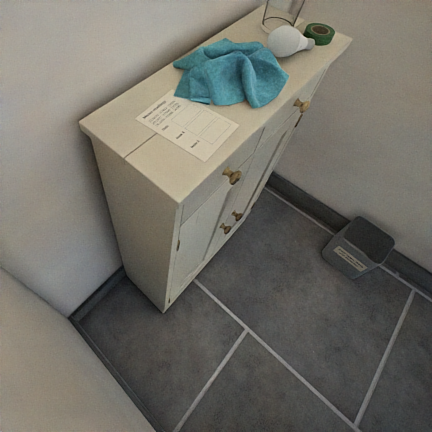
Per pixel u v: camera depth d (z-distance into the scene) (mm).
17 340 331
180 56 659
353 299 1213
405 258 1212
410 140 951
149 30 540
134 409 824
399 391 1034
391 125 964
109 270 1121
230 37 676
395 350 1107
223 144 486
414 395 1028
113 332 1139
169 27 576
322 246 1346
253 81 550
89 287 1069
